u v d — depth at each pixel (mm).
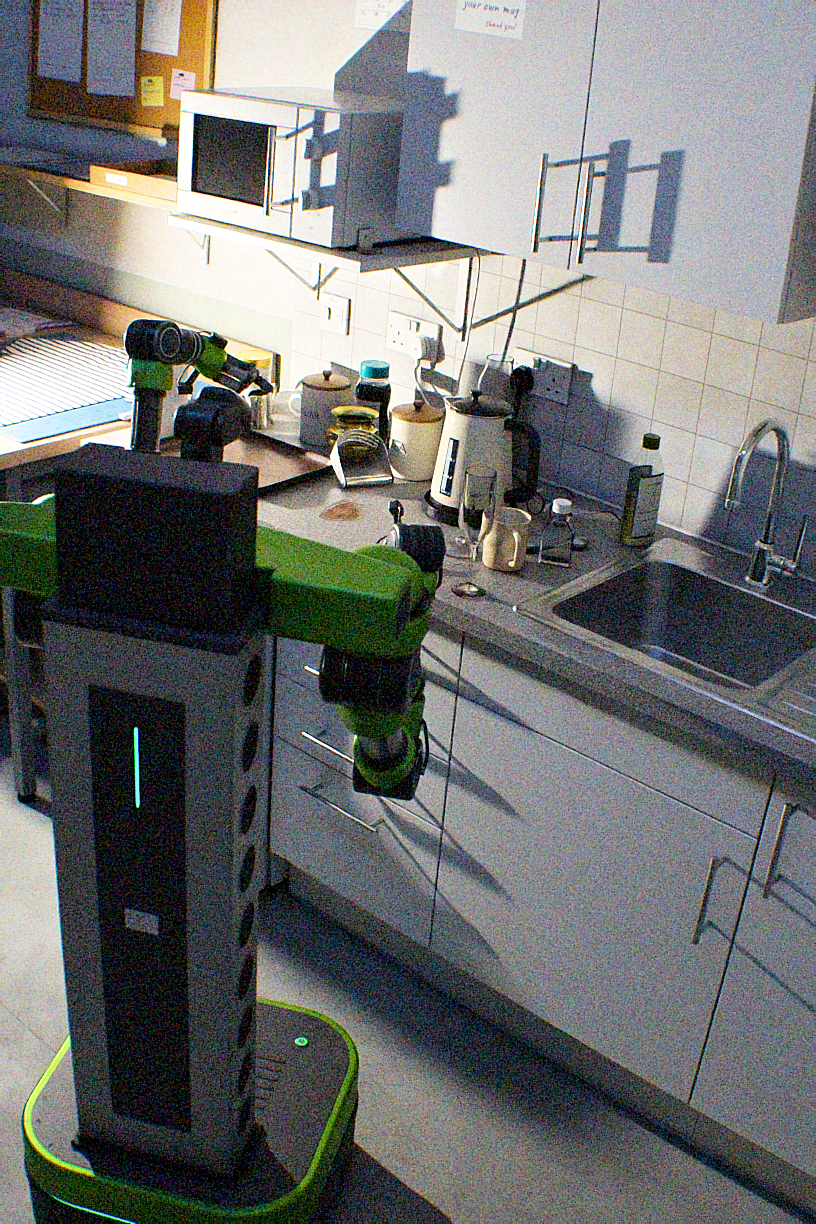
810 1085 2091
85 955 1781
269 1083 2114
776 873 2027
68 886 1735
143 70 3292
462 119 2318
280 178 2540
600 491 2753
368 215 2545
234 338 3359
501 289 2770
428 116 2364
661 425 2612
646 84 2066
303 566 1627
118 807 1658
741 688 2445
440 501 2582
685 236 2104
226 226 2711
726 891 2100
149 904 1713
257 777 1710
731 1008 2157
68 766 1651
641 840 2186
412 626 1716
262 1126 2019
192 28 3136
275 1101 2079
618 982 2308
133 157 3425
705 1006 2193
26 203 3794
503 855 2406
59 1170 1906
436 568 2070
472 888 2484
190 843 1659
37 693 3228
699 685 2069
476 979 2649
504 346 2807
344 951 2818
